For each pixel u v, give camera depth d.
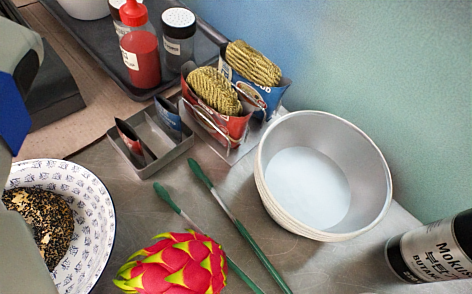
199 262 0.302
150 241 0.388
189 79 0.430
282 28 0.828
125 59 0.465
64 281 0.337
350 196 0.429
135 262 0.337
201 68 0.430
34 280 0.144
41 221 0.325
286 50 0.916
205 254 0.310
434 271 0.343
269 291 0.374
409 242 0.374
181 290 0.292
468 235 0.292
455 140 1.732
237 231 0.411
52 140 0.444
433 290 0.402
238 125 0.408
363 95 1.839
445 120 1.816
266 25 0.811
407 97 1.887
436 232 0.334
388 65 2.047
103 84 0.518
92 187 0.353
